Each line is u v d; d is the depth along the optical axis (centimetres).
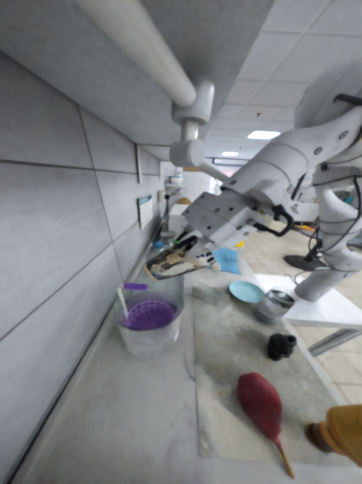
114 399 26.2
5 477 16.5
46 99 16.8
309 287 64.7
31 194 16.2
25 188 15.5
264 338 37.7
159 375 29.7
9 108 13.5
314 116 17.5
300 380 30.0
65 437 22.2
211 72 13.2
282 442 22.7
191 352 33.9
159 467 20.3
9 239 14.5
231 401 26.6
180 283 55.3
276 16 95.8
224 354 33.7
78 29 9.9
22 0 8.4
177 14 8.7
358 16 93.3
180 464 20.6
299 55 123.8
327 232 48.8
